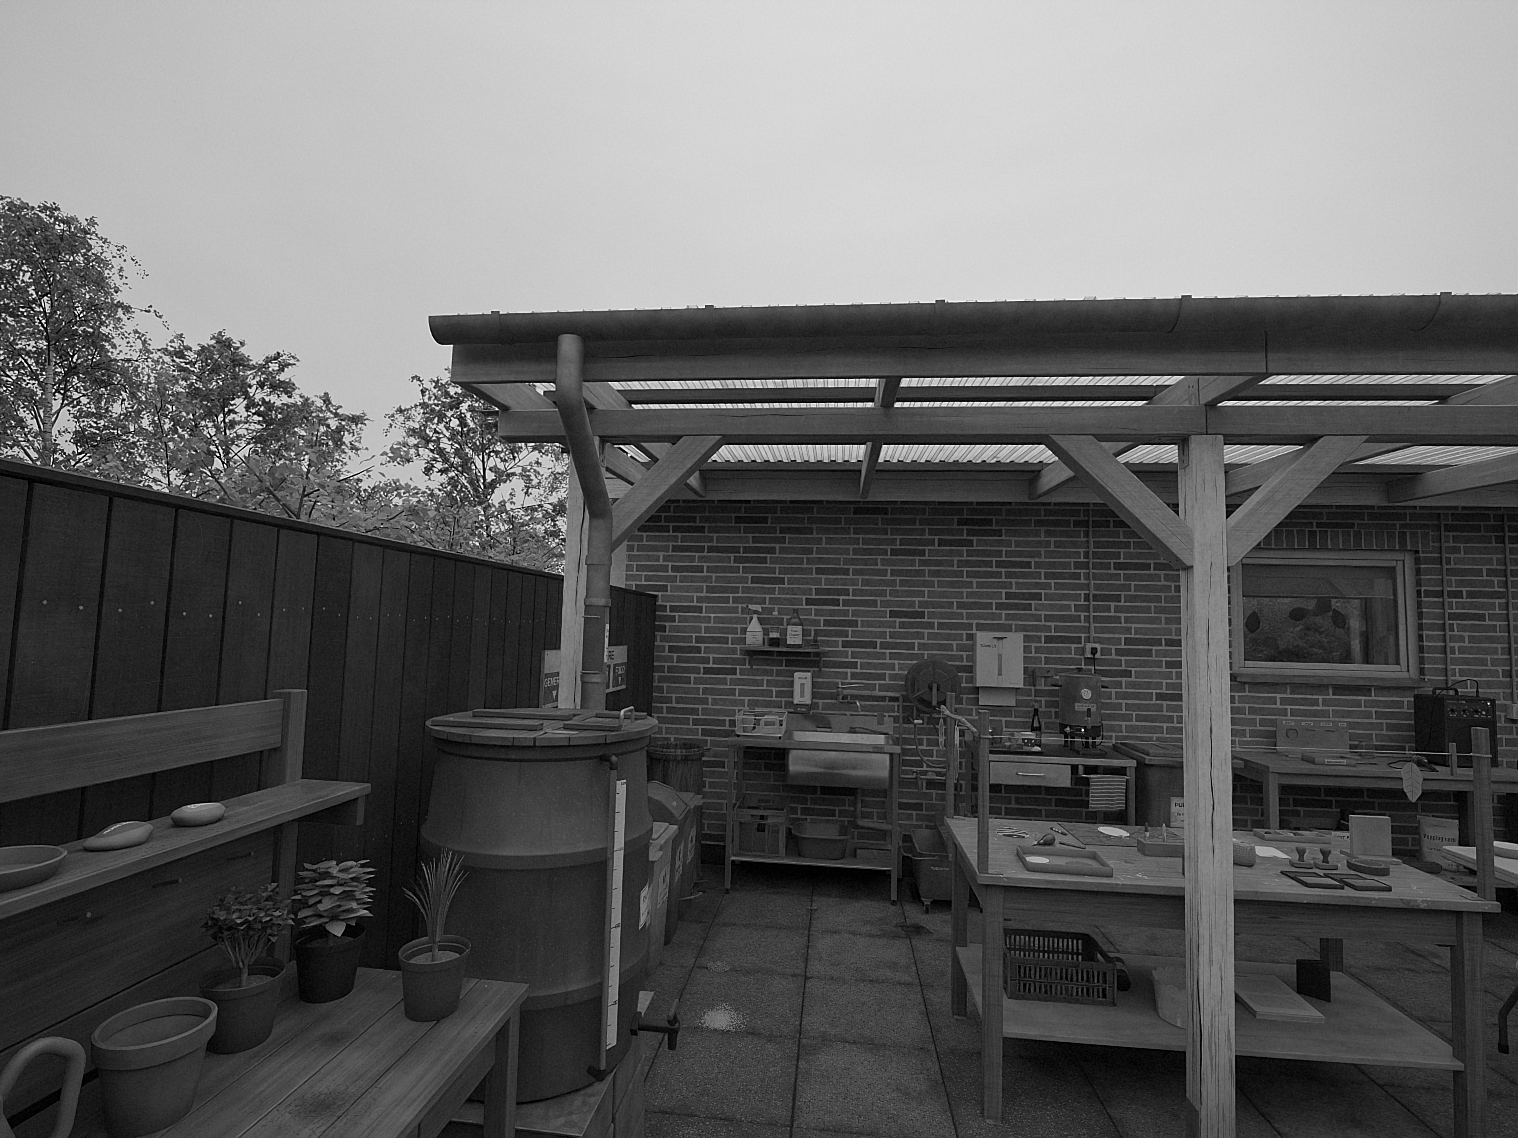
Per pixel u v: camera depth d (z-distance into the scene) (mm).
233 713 1332
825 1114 2282
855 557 4780
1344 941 3697
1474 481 3476
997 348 1989
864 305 1908
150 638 1272
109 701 1200
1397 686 4331
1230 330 1860
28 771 984
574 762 1673
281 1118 993
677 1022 1792
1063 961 2492
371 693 1896
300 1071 1100
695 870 4249
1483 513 4355
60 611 1119
